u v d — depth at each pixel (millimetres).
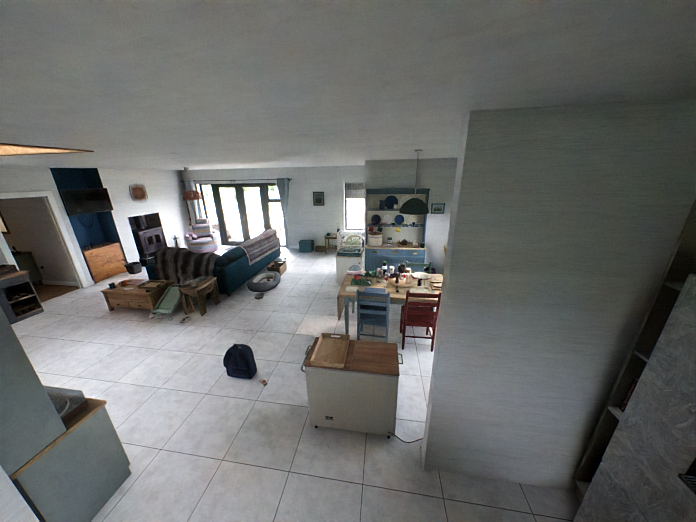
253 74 721
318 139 2013
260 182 7786
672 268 1248
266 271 5777
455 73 743
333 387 2117
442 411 1807
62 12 441
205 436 2310
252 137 1847
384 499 1836
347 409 2174
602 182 1199
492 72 741
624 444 1293
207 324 4085
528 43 578
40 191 4796
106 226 6235
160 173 7366
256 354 3369
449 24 499
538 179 1237
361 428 2223
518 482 1916
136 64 644
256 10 445
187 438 2296
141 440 2286
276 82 785
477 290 1471
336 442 2236
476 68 711
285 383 2886
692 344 1026
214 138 1858
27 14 444
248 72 707
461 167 1296
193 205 8231
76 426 1635
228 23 481
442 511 1765
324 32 518
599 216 1248
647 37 563
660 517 1119
